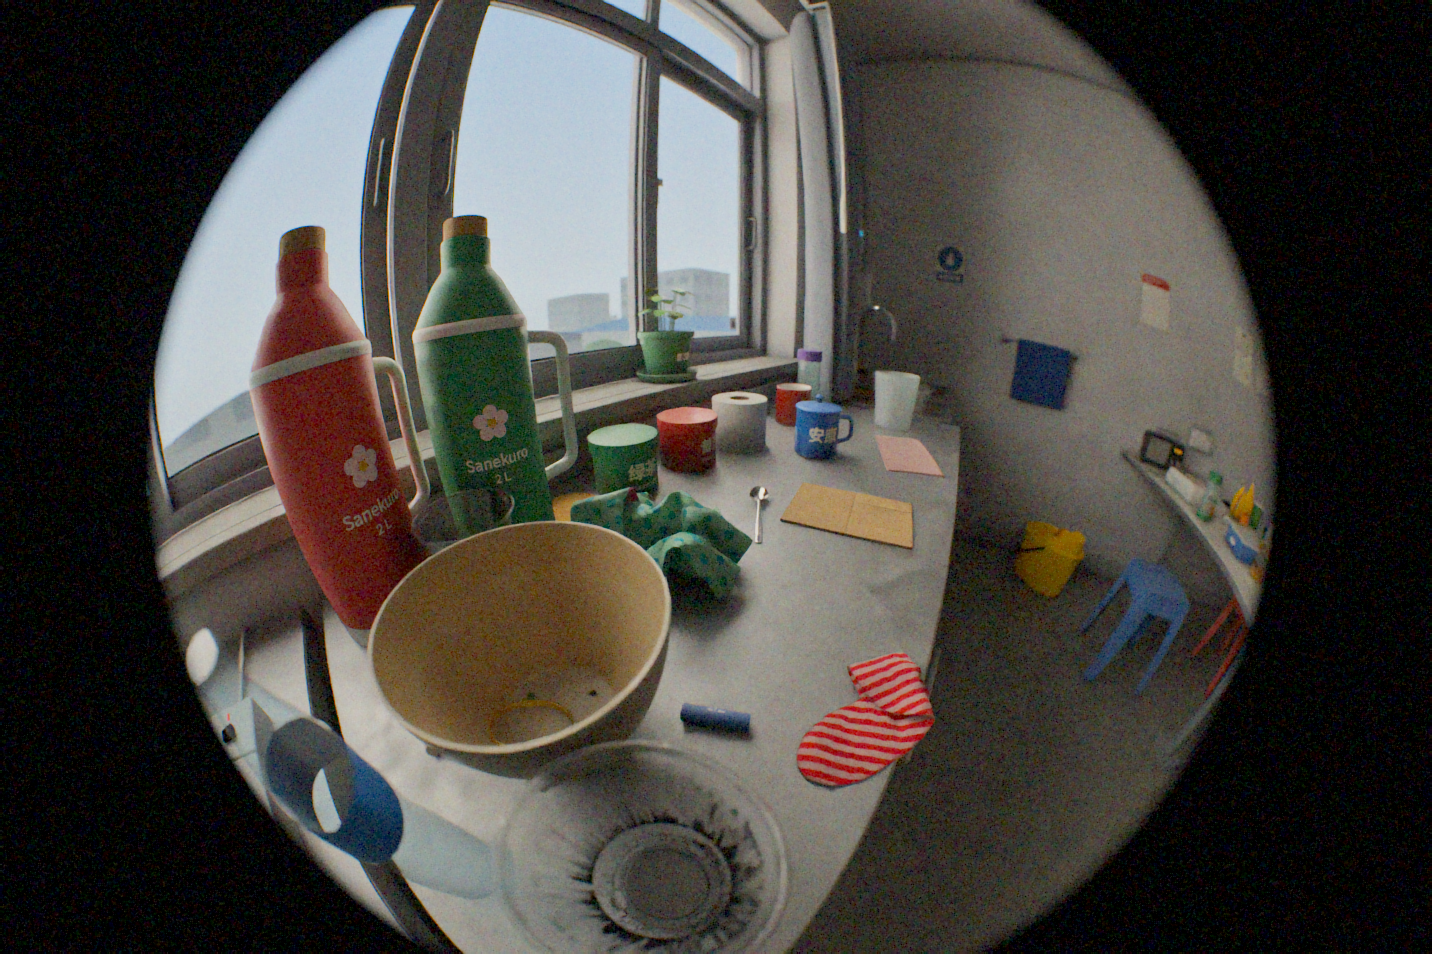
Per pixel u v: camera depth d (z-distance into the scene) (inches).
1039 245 44.40
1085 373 46.50
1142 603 25.69
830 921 14.40
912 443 30.62
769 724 8.72
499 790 6.08
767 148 39.42
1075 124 26.65
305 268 5.71
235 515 7.84
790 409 34.23
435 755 6.36
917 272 61.84
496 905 3.08
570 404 16.49
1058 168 34.68
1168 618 21.95
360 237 13.14
